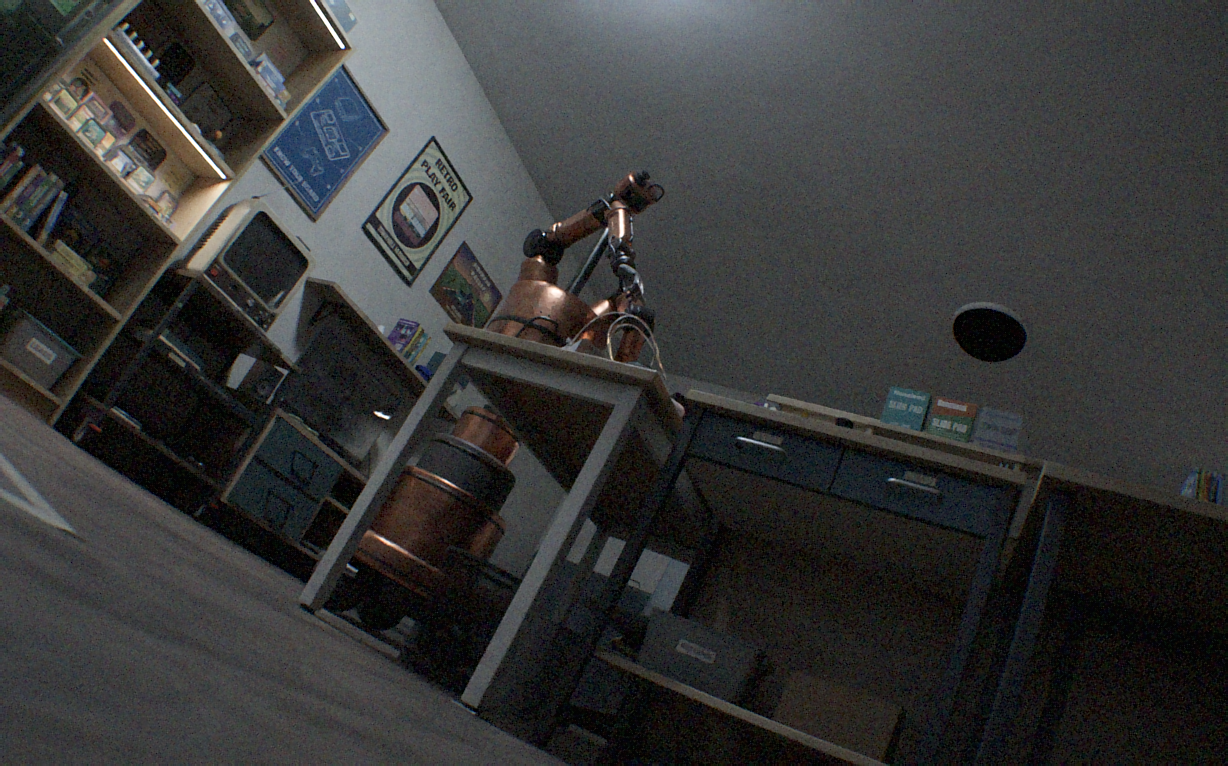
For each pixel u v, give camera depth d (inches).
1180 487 150.80
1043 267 120.96
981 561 48.13
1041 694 56.15
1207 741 48.68
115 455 100.50
